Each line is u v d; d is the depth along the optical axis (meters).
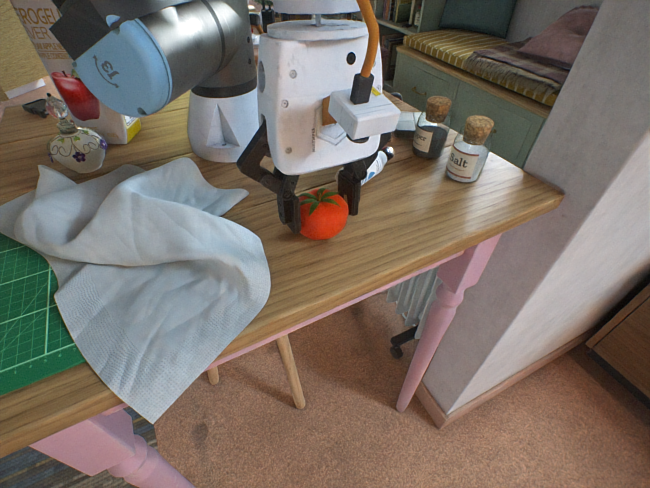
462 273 0.515
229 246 0.313
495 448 0.899
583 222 0.425
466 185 0.433
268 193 0.422
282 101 0.245
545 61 1.510
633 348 0.920
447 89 1.828
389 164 0.472
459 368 0.769
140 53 0.275
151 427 0.933
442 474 0.858
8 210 0.395
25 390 0.250
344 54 0.245
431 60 1.874
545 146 0.436
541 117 1.432
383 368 1.055
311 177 0.446
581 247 0.484
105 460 0.365
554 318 0.718
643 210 0.505
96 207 0.371
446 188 0.428
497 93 1.561
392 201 0.410
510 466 0.870
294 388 0.884
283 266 0.336
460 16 1.952
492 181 0.439
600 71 0.359
